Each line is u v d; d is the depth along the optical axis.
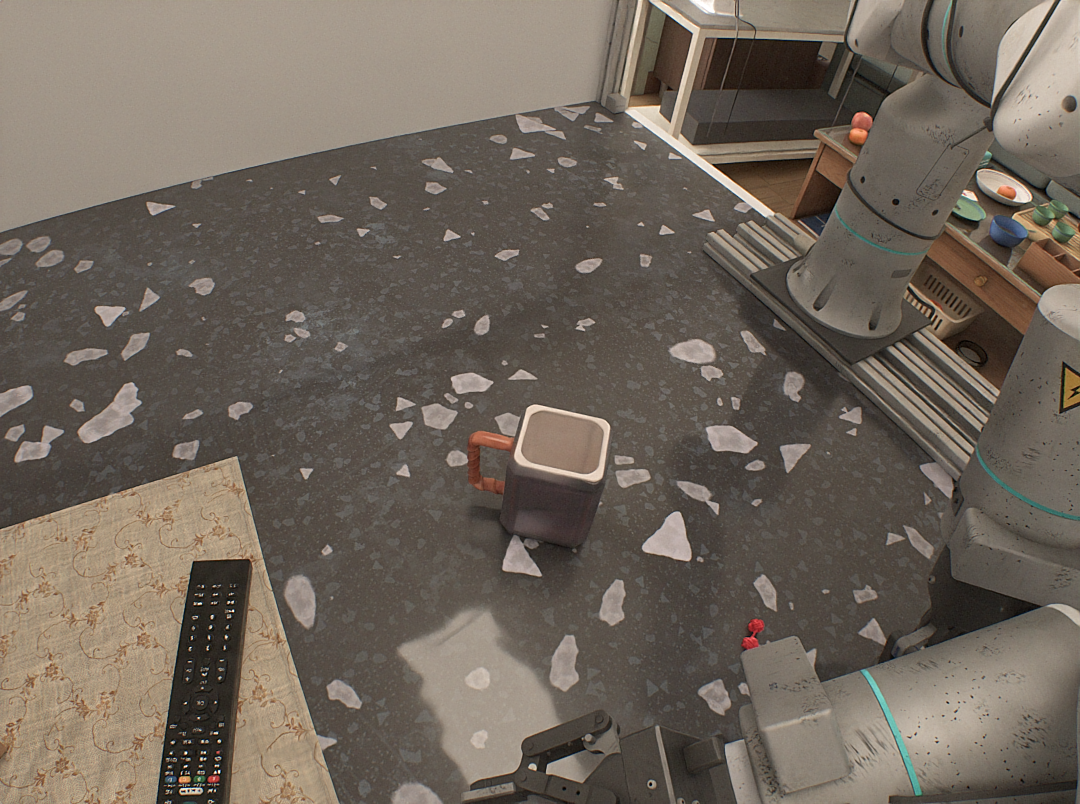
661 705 0.524
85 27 0.729
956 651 0.313
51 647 0.493
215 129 0.914
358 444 0.666
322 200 0.942
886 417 0.768
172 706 0.461
